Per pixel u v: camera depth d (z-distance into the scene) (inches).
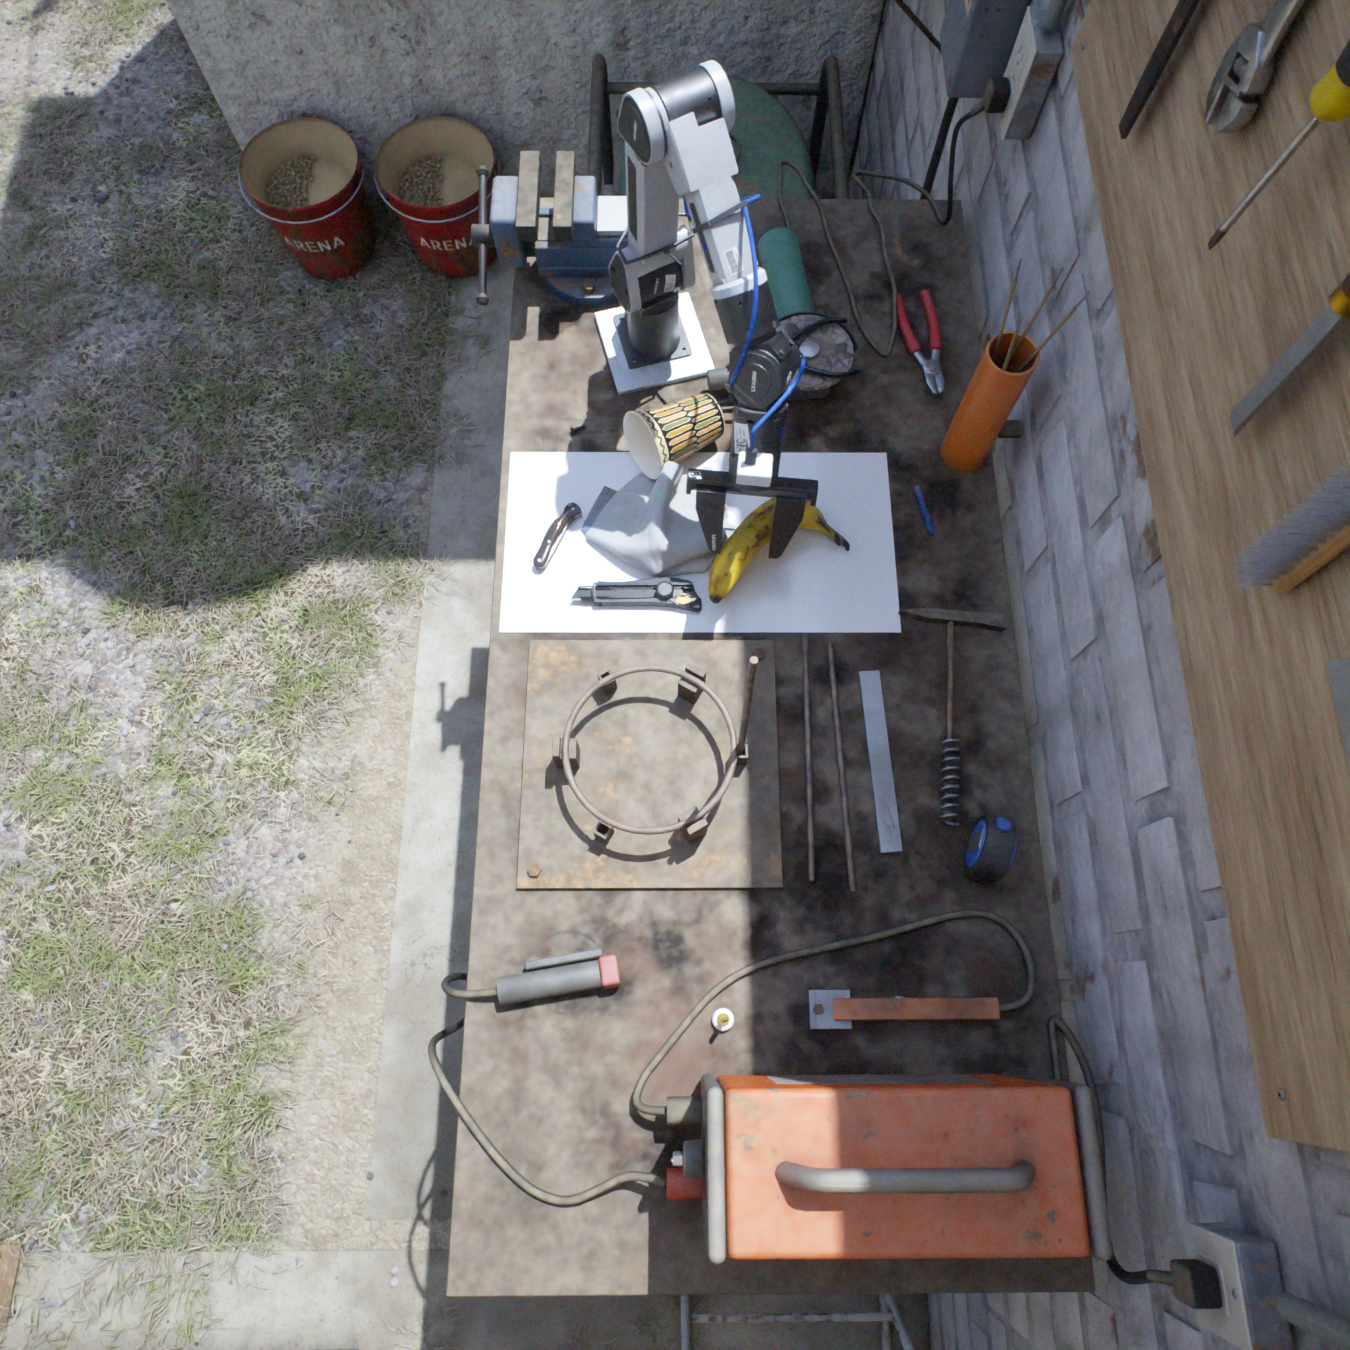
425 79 85.23
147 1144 69.45
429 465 87.69
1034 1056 40.53
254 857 76.18
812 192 55.26
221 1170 68.60
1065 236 42.77
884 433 50.35
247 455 87.98
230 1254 67.20
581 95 86.77
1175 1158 33.51
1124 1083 37.58
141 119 100.92
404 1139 69.67
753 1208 31.02
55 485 85.57
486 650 81.98
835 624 46.75
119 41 104.49
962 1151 31.62
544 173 94.77
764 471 39.41
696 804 43.62
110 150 99.51
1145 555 35.49
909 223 54.88
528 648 46.25
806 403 50.90
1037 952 41.91
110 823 76.94
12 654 81.50
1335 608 24.11
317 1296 66.43
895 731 45.09
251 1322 65.90
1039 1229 30.91
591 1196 38.13
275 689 80.35
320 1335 65.69
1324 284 24.51
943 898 42.62
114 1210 68.07
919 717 45.32
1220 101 28.07
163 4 106.21
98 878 75.53
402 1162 69.19
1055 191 43.91
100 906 74.84
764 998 41.18
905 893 42.67
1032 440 47.00
